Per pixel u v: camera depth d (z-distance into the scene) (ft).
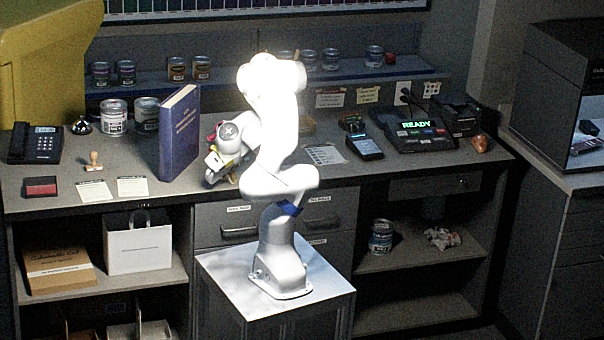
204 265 9.908
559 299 12.732
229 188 11.108
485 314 14.245
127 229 11.870
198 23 18.291
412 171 11.871
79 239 12.110
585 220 12.200
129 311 13.012
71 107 13.710
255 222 11.453
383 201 14.294
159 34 18.130
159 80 17.659
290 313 9.348
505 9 12.607
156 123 12.248
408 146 12.258
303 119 12.867
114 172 11.278
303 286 9.572
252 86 9.079
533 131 12.641
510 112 13.360
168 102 10.878
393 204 14.230
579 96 11.607
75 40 13.290
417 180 12.023
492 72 13.015
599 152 12.616
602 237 12.453
